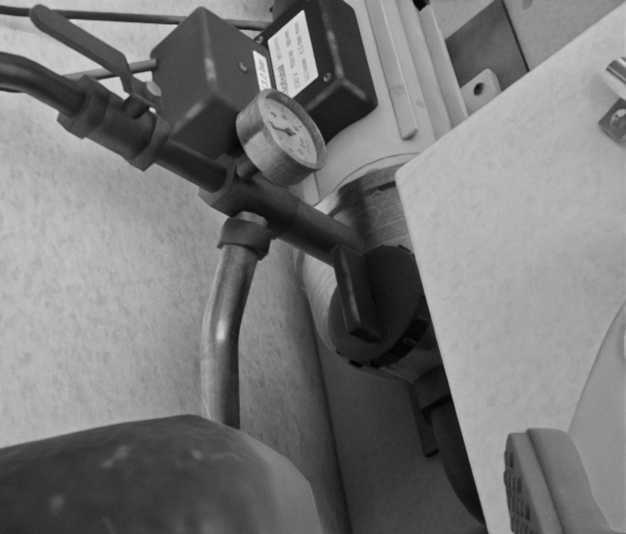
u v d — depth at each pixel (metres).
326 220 0.895
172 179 1.215
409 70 1.061
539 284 0.434
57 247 1.026
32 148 1.073
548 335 0.423
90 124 0.757
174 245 1.155
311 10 1.051
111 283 1.053
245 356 1.144
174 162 0.807
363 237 0.924
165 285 1.110
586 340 0.411
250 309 1.194
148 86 0.761
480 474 0.421
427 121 1.025
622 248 0.414
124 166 1.164
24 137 1.073
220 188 0.834
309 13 1.051
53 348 0.956
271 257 1.277
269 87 0.905
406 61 1.068
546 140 0.457
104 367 0.989
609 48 0.452
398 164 0.942
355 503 1.118
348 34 1.046
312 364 1.225
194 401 1.051
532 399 0.417
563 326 0.419
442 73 1.087
